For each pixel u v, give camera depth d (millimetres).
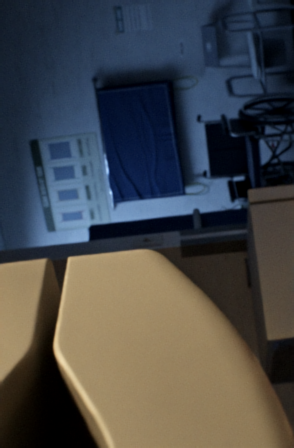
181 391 94
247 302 3361
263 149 7174
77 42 6761
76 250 3319
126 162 7144
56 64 6844
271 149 6566
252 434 86
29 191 7351
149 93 6873
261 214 2458
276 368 2557
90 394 96
